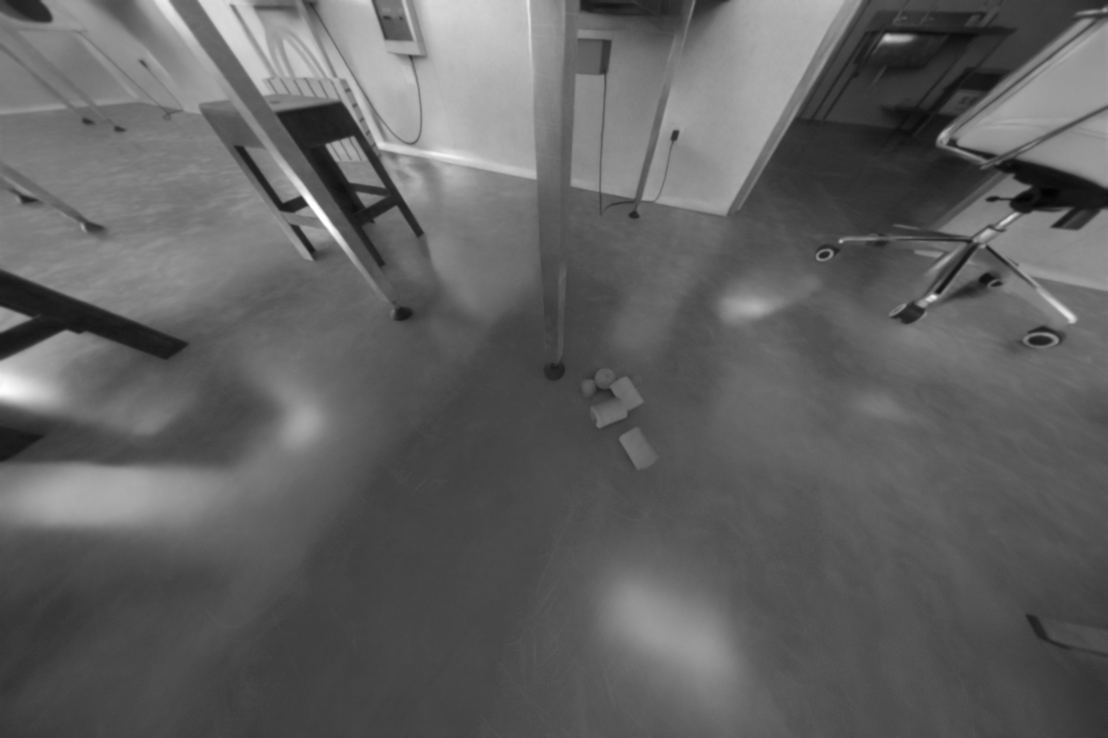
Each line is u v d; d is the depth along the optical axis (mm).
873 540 494
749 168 1266
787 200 1618
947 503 540
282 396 638
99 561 433
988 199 792
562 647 392
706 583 445
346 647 384
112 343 720
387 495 511
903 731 355
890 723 358
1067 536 510
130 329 635
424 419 614
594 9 1081
